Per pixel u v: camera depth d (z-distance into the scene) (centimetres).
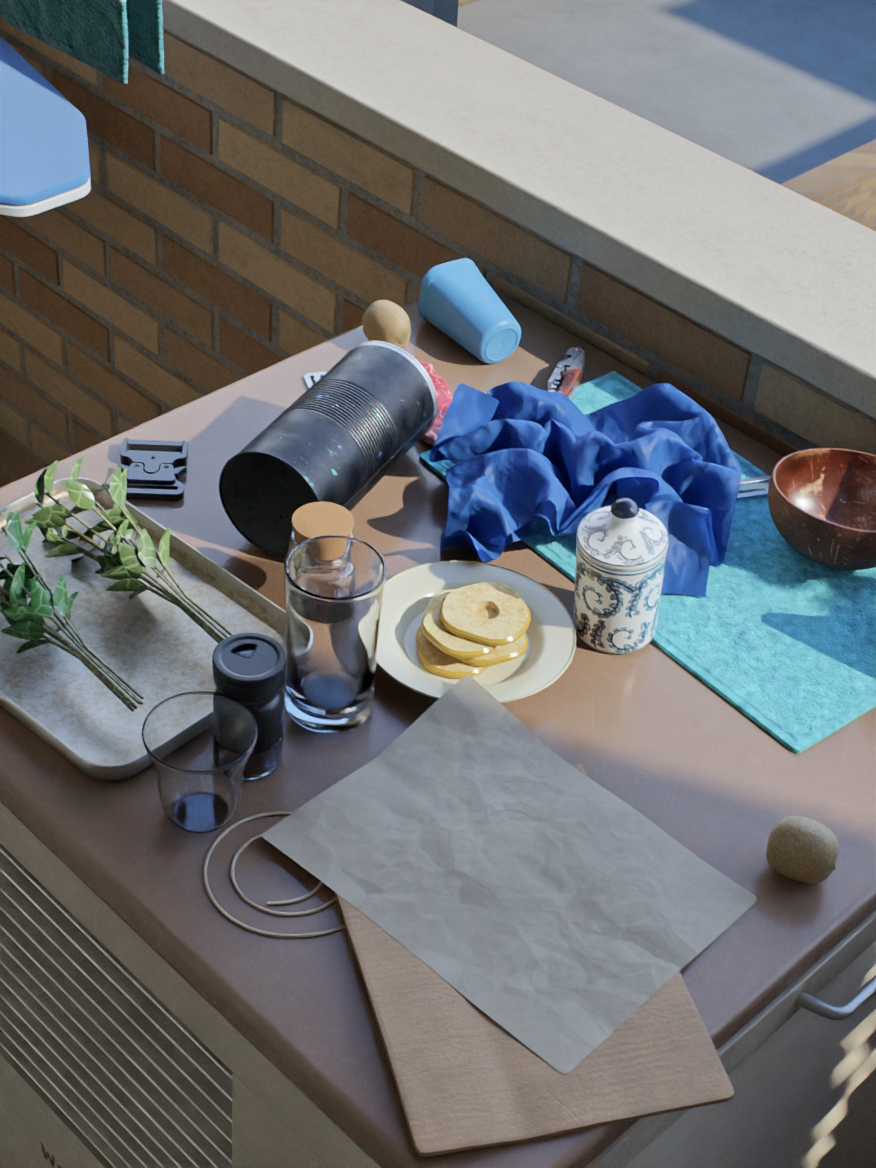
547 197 182.8
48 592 143.2
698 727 144.0
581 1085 117.3
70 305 261.0
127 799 134.0
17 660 144.0
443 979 122.6
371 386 159.2
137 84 227.0
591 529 145.2
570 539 160.2
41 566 152.8
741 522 163.8
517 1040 119.6
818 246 179.1
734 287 172.0
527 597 151.8
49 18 151.7
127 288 248.1
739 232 180.1
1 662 143.7
